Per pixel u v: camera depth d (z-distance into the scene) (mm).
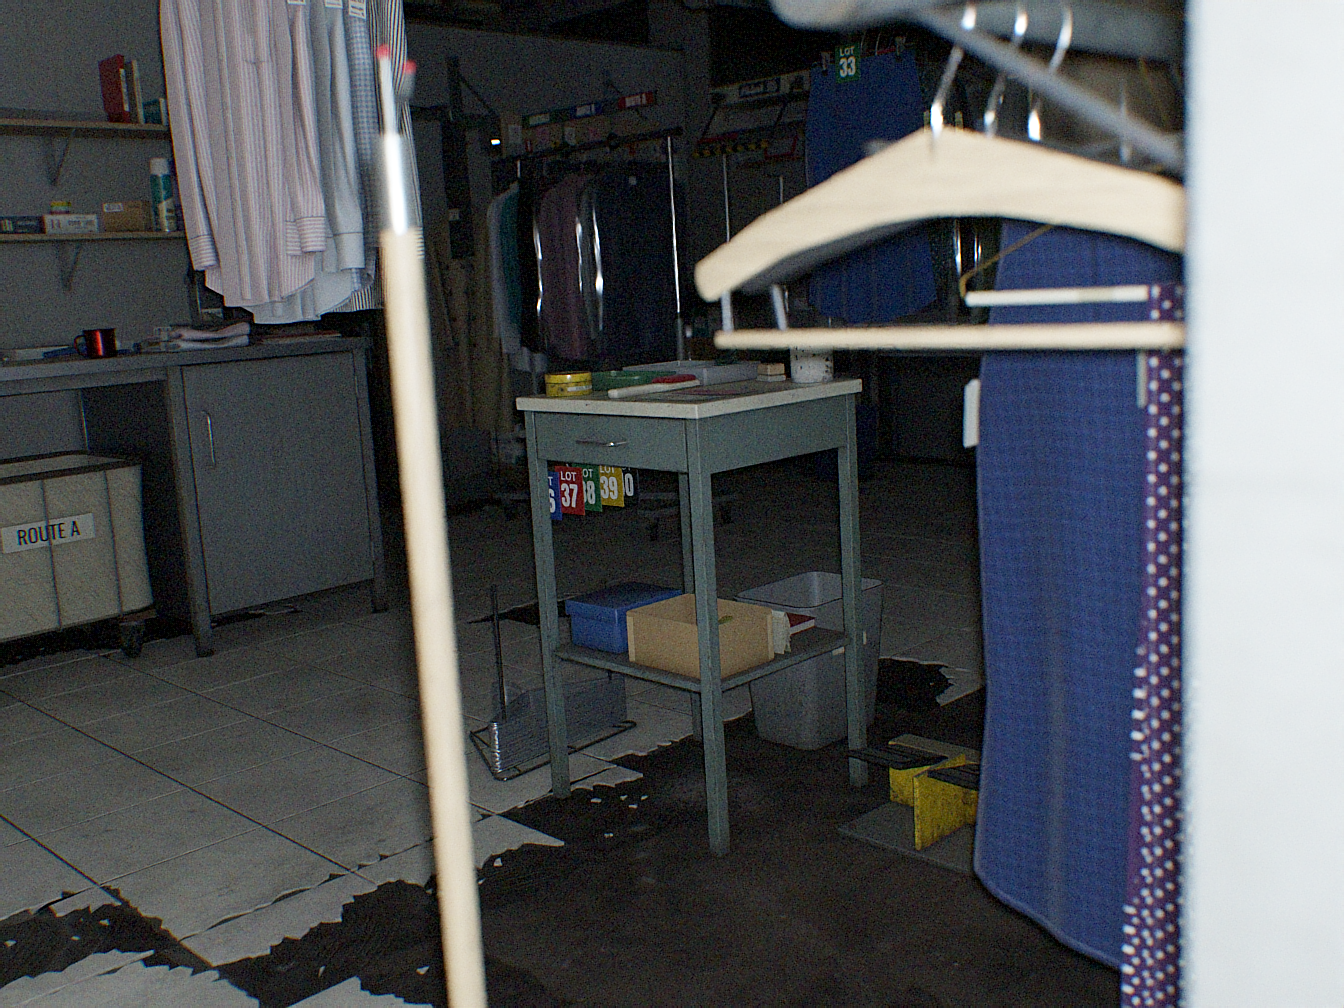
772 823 2528
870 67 3743
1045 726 1324
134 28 4368
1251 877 454
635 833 2531
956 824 2418
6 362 3812
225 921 2265
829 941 2073
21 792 2919
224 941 2186
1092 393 1227
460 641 3957
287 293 2431
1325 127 400
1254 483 432
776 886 2268
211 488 3920
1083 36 954
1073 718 1279
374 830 2601
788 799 2637
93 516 3787
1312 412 416
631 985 1984
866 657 2971
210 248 2631
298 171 2333
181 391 3833
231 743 3162
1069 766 1291
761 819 2549
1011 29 894
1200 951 471
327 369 4159
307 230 2341
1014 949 2017
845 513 2586
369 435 4283
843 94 3818
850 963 2006
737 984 1963
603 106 5395
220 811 2744
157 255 4480
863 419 6385
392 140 858
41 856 2569
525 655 3768
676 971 2010
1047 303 1246
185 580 3939
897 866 2317
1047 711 1319
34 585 3685
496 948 2125
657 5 7726
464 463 6784
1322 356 411
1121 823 1279
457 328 6334
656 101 5181
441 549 909
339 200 2375
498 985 2010
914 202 868
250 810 2741
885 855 2362
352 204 2384
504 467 6797
